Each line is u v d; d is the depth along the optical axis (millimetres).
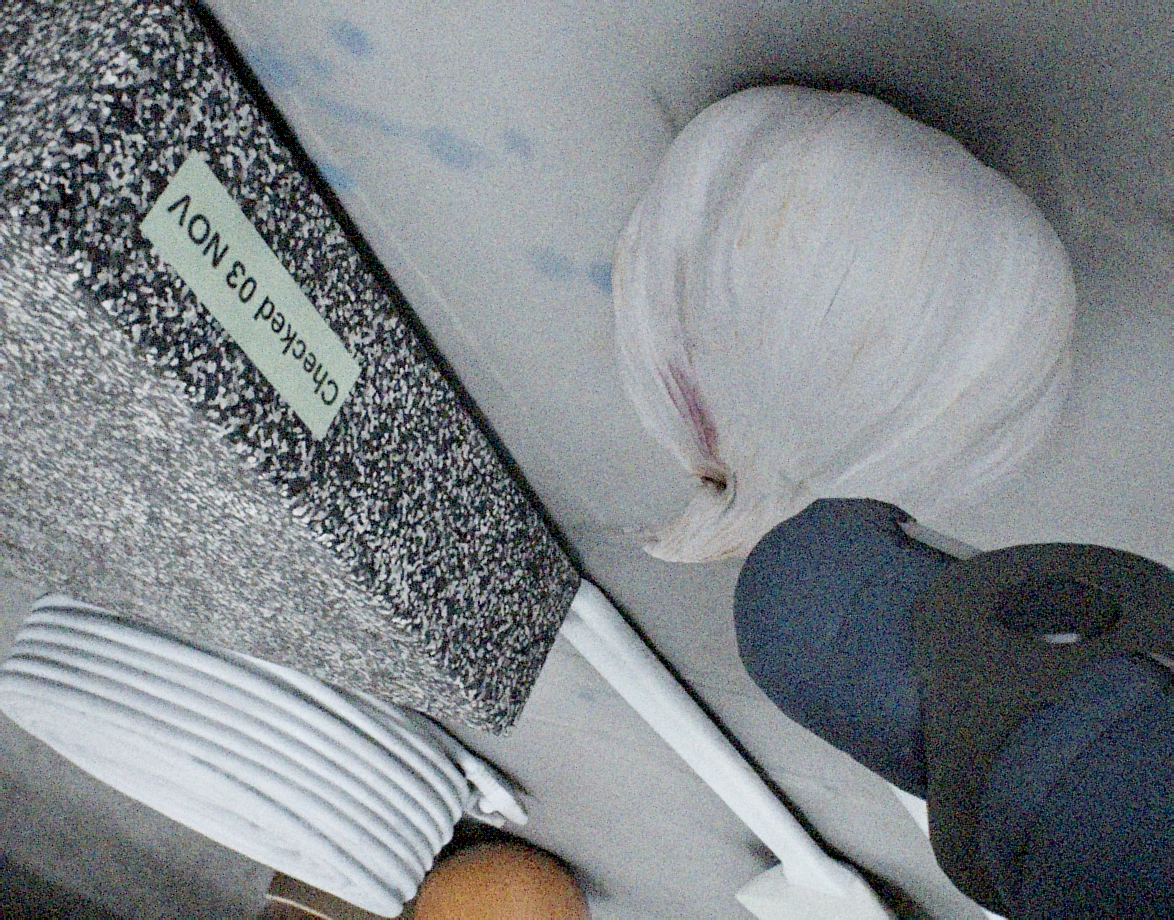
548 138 186
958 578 97
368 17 180
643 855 540
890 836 387
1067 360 147
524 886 588
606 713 400
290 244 211
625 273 151
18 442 254
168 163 188
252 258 204
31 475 269
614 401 240
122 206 183
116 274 184
